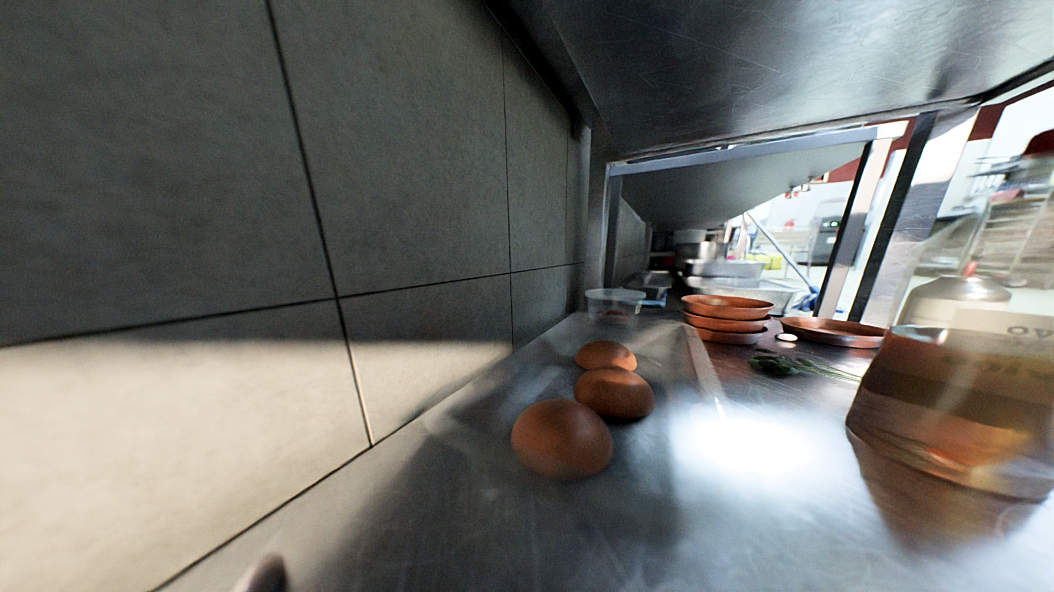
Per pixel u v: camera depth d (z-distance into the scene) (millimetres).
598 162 603
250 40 142
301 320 177
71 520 112
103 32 106
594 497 157
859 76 311
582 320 561
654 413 238
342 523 144
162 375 129
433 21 237
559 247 578
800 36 251
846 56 278
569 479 166
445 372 306
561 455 168
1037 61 290
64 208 103
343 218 192
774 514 146
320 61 169
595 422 190
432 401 293
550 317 581
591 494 159
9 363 98
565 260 623
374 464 184
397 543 134
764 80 316
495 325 389
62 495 110
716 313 403
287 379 174
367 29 191
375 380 229
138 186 117
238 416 155
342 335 201
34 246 99
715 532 137
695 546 131
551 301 575
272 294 162
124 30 110
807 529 138
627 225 1440
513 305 429
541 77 421
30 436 103
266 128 151
